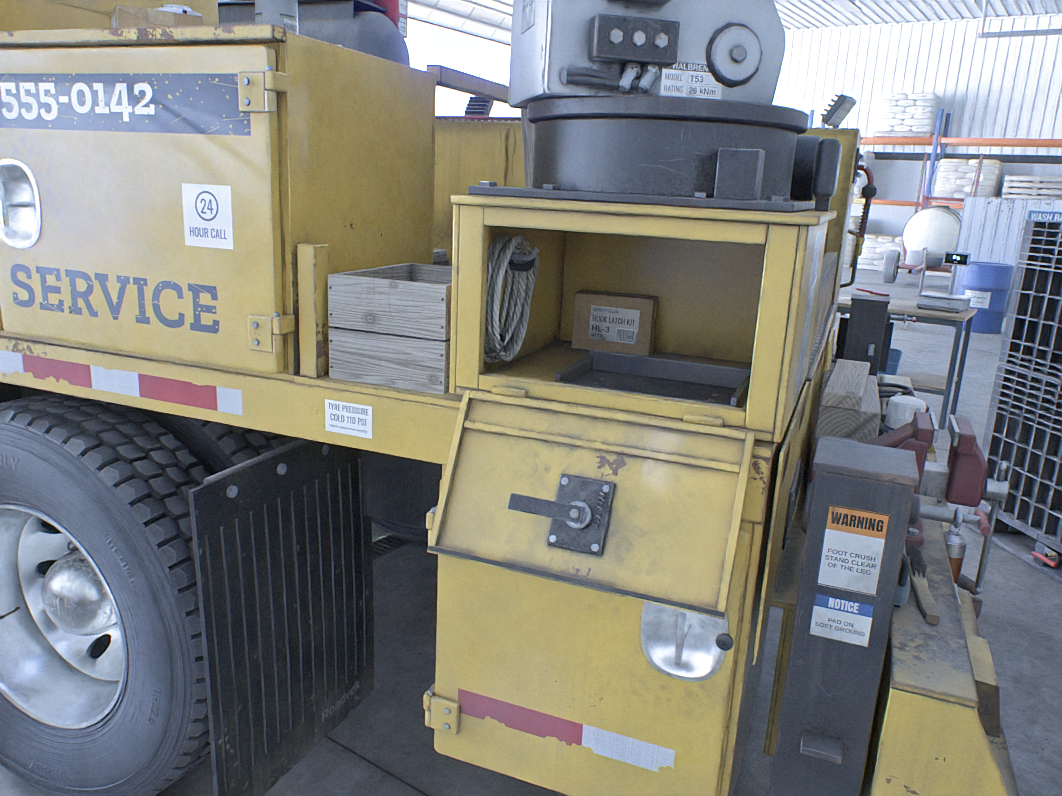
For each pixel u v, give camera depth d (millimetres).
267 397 1558
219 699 1747
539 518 1302
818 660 1284
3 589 2205
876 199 20176
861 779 1301
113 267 1592
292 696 1998
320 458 1991
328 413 1512
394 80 1701
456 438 1364
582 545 1261
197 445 2119
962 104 18773
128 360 1671
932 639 1360
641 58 1219
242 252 1469
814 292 1512
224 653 1749
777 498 1240
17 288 1703
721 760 1347
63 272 1645
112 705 1977
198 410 1630
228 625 1752
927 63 19025
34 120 1585
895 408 2173
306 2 3583
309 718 2077
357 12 3578
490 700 1482
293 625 1966
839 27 19909
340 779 2278
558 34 1219
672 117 1230
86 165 1561
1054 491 3745
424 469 2091
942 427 6094
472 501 1344
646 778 1395
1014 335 3989
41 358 1764
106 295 1615
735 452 1229
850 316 3272
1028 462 3888
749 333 1711
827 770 1318
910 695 1230
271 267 1453
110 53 1482
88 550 1875
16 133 1610
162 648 1833
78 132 1550
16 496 1925
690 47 1265
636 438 1282
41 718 2098
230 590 1747
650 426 1279
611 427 1298
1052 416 3744
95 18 1869
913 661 1292
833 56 20132
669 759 1371
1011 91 18197
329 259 1579
